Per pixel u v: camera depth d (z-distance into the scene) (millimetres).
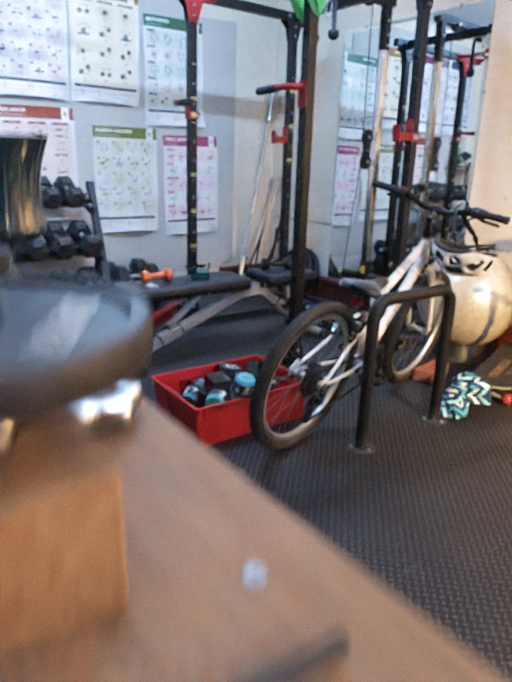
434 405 2357
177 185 4301
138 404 402
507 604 1369
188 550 266
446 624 1305
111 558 219
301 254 2654
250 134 4599
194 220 3445
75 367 175
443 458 2076
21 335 206
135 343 203
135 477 326
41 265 3871
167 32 3930
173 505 301
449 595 1398
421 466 2016
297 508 1748
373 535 1627
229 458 2036
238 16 4247
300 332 1814
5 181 452
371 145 3502
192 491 314
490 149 3168
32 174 469
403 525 1676
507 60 2997
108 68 3758
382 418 2398
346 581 248
